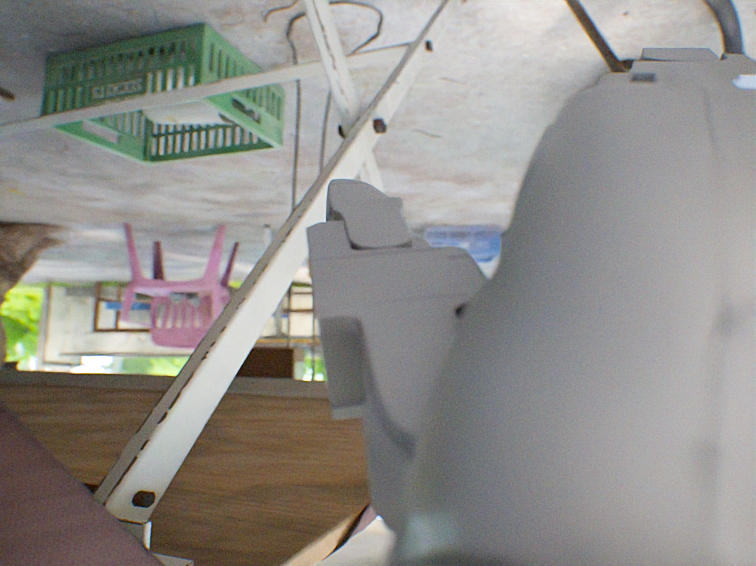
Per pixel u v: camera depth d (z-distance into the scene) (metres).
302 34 1.072
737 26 0.976
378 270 0.083
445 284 0.079
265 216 2.718
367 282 0.080
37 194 2.298
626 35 1.072
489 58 1.163
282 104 1.286
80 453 0.412
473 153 1.772
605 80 0.107
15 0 0.964
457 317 0.071
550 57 1.158
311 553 0.234
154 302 3.283
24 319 8.289
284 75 0.760
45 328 6.579
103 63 1.099
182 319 3.346
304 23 1.034
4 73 1.234
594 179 0.051
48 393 0.834
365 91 1.323
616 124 0.059
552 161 0.058
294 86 1.297
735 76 0.088
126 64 1.078
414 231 3.103
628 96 0.067
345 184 0.126
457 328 0.053
